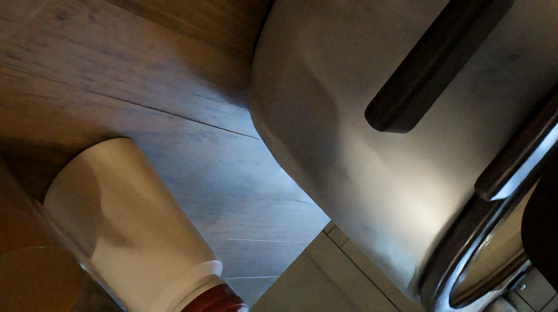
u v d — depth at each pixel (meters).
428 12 0.362
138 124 0.438
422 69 0.332
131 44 0.386
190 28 0.409
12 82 0.347
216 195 0.564
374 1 0.374
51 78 0.363
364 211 0.413
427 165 0.370
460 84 0.355
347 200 0.421
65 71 0.367
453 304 0.491
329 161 0.416
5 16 0.317
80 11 0.346
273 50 0.417
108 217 0.405
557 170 0.093
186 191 0.530
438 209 0.372
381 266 0.441
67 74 0.369
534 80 0.339
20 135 0.376
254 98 0.450
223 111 0.490
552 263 0.092
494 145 0.348
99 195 0.409
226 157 0.535
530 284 2.351
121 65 0.392
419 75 0.333
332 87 0.395
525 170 0.334
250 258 0.694
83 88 0.384
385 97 0.339
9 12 0.317
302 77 0.406
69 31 0.350
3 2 0.311
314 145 0.419
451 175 0.362
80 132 0.407
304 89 0.408
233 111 0.499
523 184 0.351
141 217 0.405
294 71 0.409
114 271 0.404
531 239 0.096
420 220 0.382
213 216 0.585
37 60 0.348
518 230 0.541
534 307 2.338
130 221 0.404
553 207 0.093
